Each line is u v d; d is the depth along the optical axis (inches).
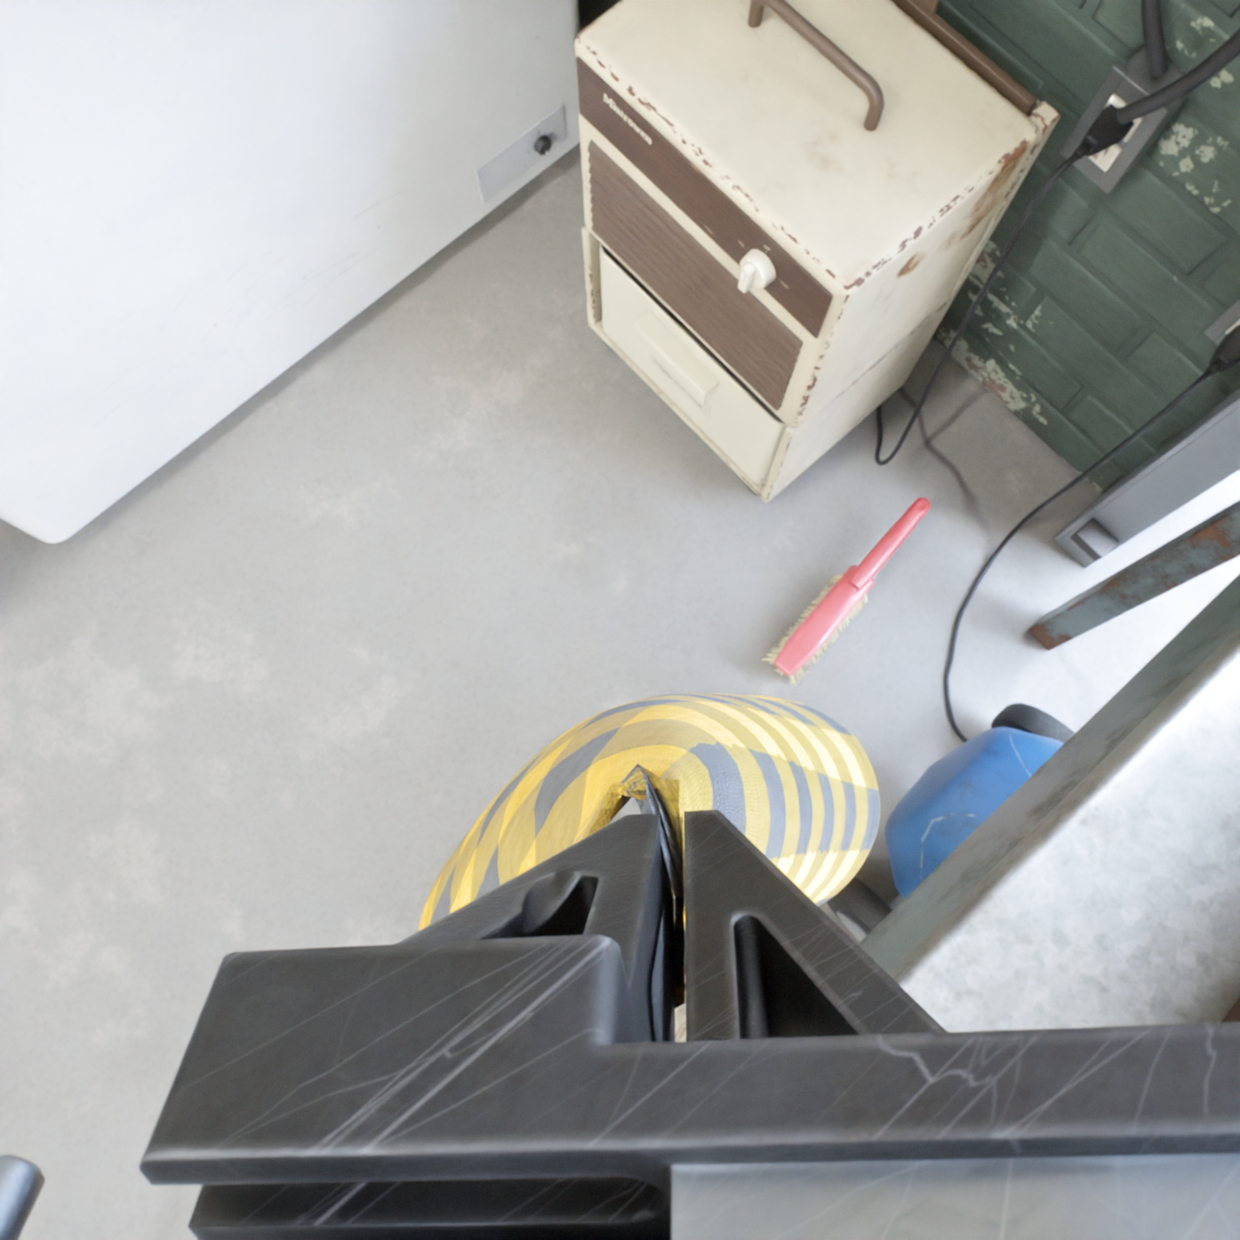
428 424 54.61
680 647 51.62
